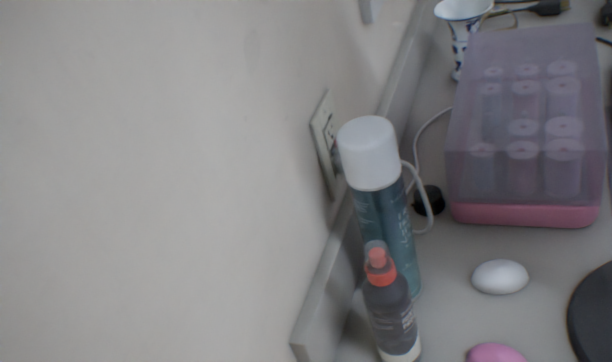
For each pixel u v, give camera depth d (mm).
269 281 497
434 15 1128
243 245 450
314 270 598
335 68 642
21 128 253
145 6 331
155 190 344
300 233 559
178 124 364
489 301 618
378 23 807
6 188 247
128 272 323
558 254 641
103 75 300
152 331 345
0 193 244
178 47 362
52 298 273
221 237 418
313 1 574
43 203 266
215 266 412
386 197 535
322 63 603
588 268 617
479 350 554
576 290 589
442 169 806
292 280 544
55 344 275
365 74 753
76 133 284
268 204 490
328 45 619
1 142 244
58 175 274
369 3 712
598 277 588
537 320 585
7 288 249
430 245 702
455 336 596
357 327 637
